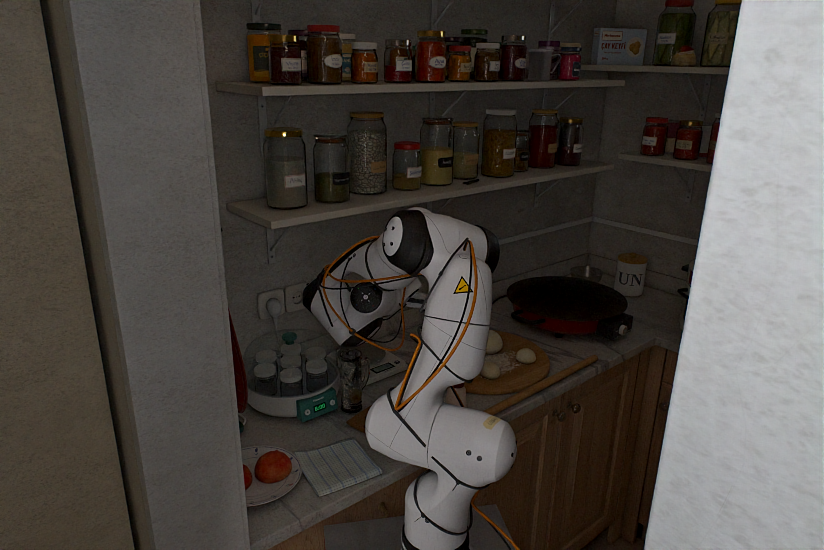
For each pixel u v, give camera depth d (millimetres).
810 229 131
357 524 1288
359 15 1714
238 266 1678
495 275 2414
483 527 1285
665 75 2365
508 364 1877
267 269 1740
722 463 157
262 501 1280
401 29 1818
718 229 146
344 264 1289
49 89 819
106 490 1021
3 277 842
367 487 1364
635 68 2180
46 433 934
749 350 146
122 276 847
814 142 127
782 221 135
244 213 1529
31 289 868
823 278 131
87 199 855
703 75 2258
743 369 148
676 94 2348
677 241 2467
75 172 876
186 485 1002
